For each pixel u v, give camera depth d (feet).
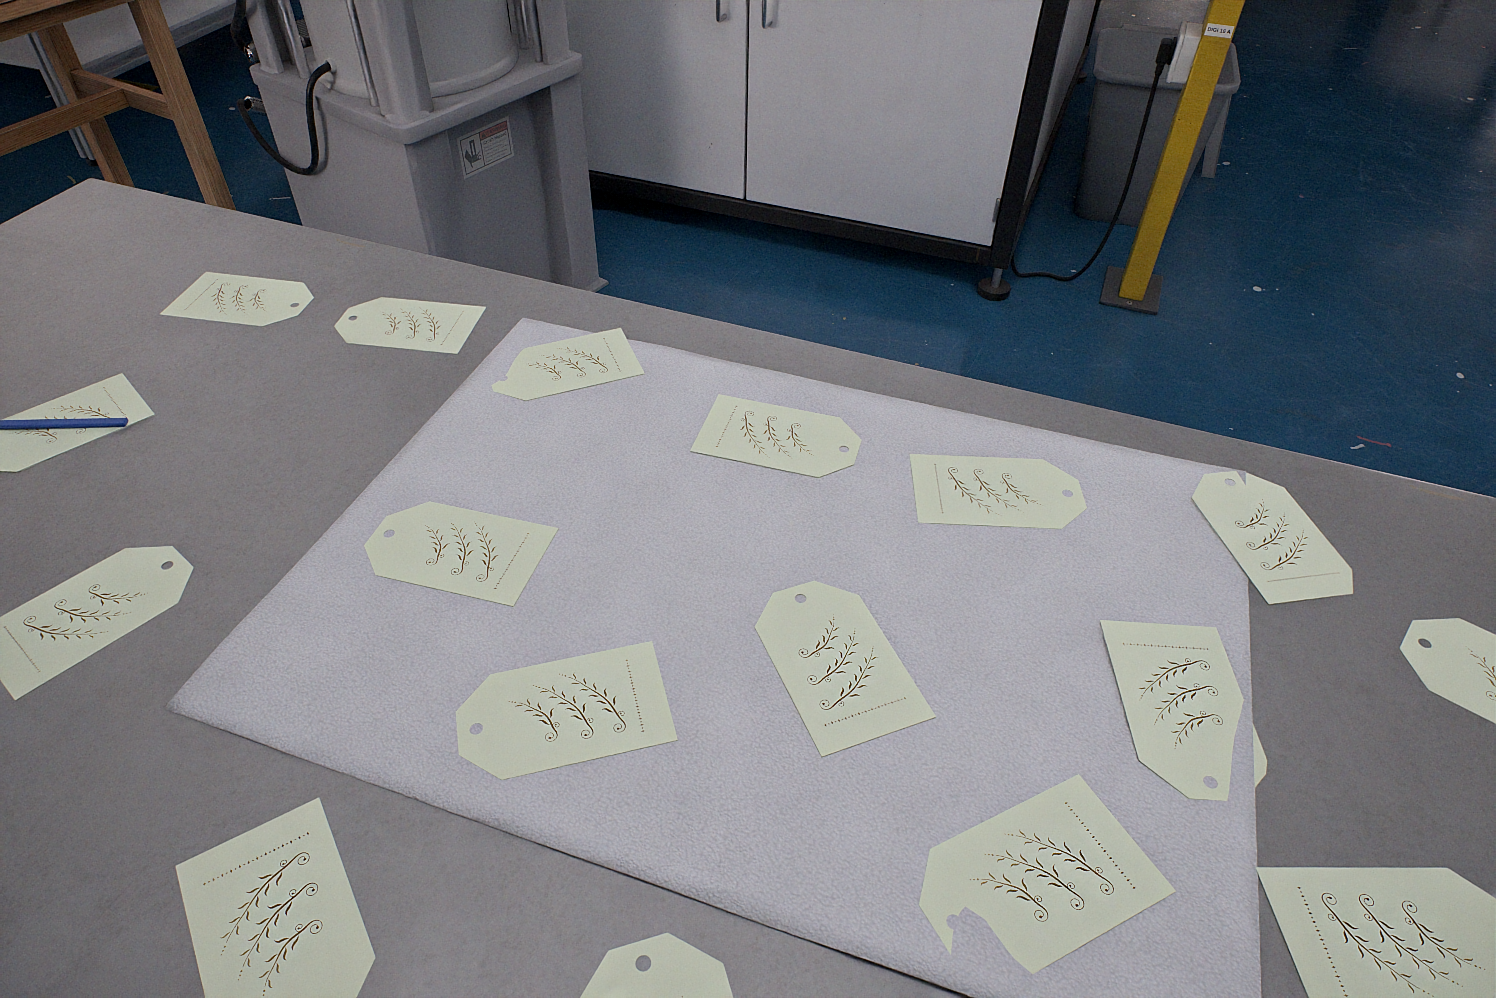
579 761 1.318
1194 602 1.527
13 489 1.705
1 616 1.499
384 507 1.672
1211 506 1.676
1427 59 10.405
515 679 1.415
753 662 1.440
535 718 1.368
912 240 6.950
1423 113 9.380
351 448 1.787
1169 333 6.683
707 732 1.353
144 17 6.407
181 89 6.780
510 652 1.451
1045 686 1.411
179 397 1.893
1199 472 1.743
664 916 1.172
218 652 1.445
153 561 1.582
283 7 5.440
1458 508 1.683
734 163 7.099
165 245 2.312
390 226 5.829
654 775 1.305
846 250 7.474
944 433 1.819
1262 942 1.152
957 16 5.905
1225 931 1.159
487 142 5.990
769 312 6.853
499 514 1.659
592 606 1.516
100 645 1.460
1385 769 1.318
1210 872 1.211
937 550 1.602
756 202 7.266
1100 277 7.205
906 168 6.639
